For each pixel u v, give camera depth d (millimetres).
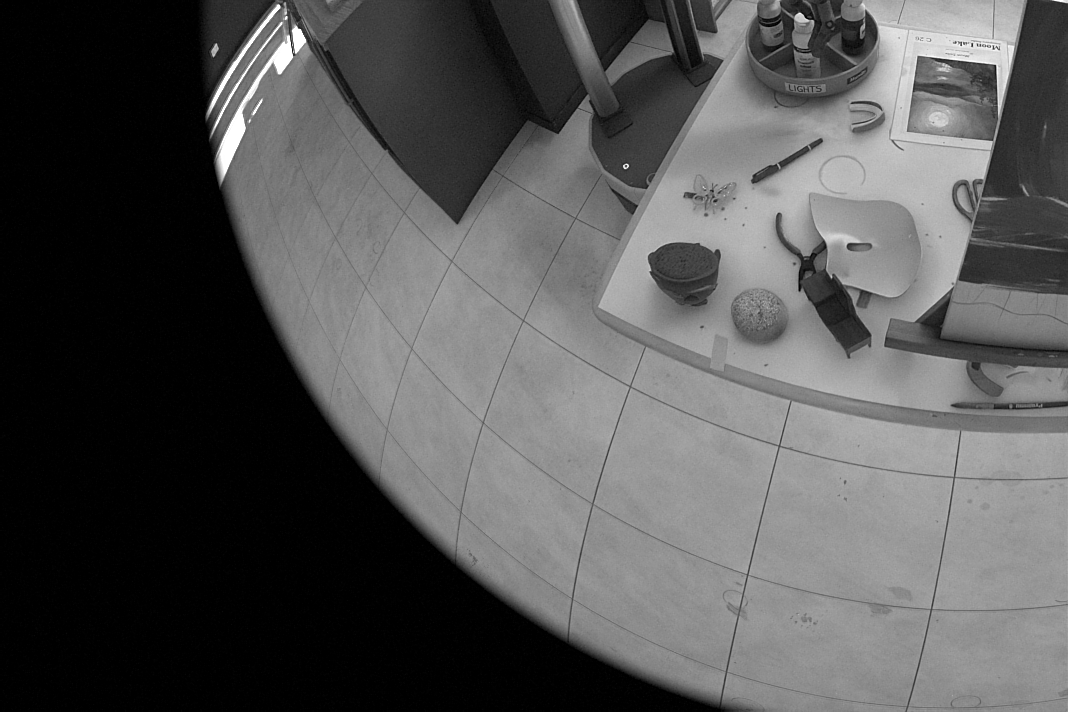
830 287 492
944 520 646
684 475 634
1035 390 449
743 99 808
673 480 610
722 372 426
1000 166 371
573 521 358
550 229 1117
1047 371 471
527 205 1154
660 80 1440
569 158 1364
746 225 611
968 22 2287
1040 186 373
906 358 481
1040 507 671
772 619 302
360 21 605
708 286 466
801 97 830
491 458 379
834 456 781
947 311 448
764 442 779
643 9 2016
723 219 611
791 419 851
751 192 658
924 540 592
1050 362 425
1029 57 342
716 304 502
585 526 364
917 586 464
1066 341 434
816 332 497
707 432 763
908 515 655
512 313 825
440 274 783
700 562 413
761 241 594
